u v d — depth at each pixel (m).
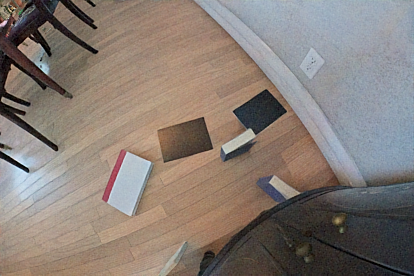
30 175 0.645
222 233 0.589
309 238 0.161
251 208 0.619
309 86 0.607
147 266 0.538
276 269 0.145
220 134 0.716
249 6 0.648
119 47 0.904
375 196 0.157
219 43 0.885
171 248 0.568
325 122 0.597
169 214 0.614
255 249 0.225
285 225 0.237
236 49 0.869
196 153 0.687
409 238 0.059
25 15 0.462
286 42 0.592
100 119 0.747
